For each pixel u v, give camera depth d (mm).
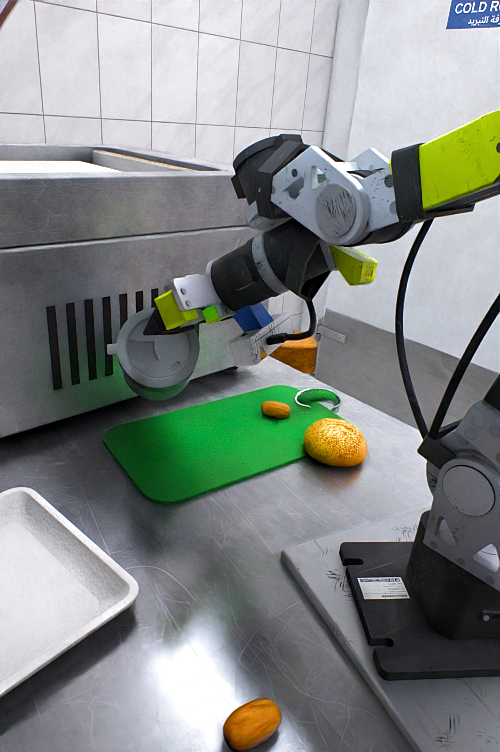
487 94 1908
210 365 783
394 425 732
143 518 532
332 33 2377
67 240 569
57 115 1741
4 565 462
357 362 2631
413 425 2483
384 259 2380
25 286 557
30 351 588
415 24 2030
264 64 2199
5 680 353
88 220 577
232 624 430
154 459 614
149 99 1928
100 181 569
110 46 1771
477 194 345
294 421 713
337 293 2618
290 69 2296
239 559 493
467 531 384
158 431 666
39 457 608
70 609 428
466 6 1886
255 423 701
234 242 726
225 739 343
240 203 708
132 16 1782
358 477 620
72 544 474
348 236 392
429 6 1977
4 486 559
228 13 2009
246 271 471
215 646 411
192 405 739
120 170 837
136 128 1936
